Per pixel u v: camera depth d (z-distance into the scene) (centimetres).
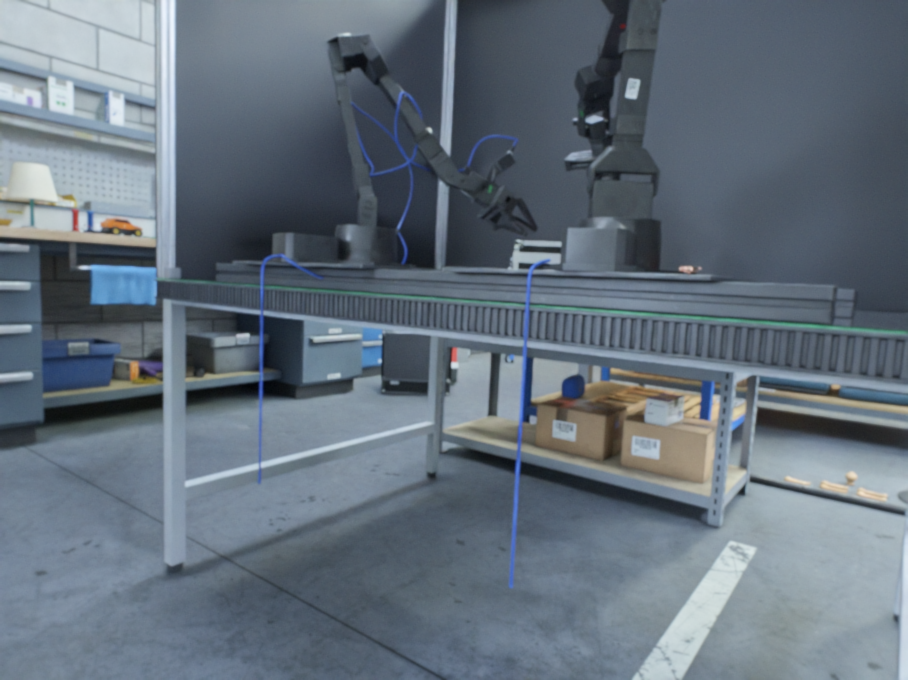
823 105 150.7
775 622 141.1
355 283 103.8
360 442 198.7
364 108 191.7
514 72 204.9
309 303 105.3
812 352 58.5
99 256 319.3
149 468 228.0
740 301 66.8
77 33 308.6
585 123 115.5
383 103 198.1
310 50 173.2
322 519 188.1
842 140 148.6
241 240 161.7
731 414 192.6
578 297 78.1
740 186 163.4
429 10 211.1
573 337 74.5
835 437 330.5
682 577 161.0
